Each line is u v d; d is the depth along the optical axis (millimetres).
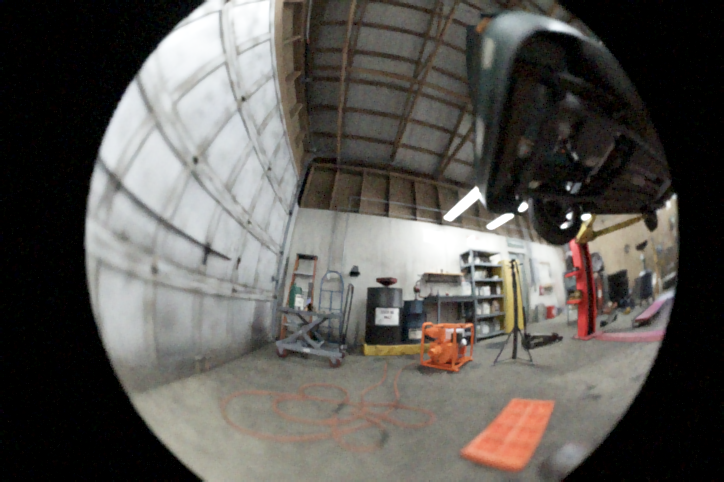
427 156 4016
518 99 521
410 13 1360
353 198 3794
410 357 2147
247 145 1199
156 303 384
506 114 716
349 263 3210
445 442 465
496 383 1013
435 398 973
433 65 2286
